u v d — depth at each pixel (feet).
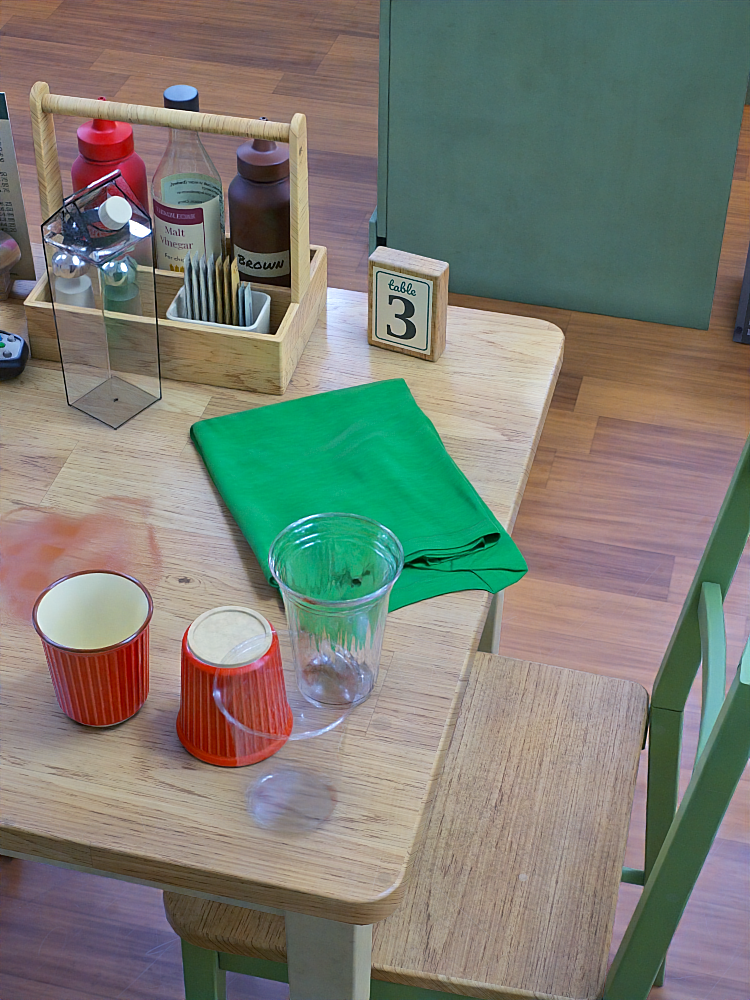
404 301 5.231
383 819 3.983
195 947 5.000
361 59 12.238
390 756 4.127
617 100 9.033
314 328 5.459
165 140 11.338
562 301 9.876
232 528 4.739
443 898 5.005
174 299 5.227
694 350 9.621
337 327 5.464
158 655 4.371
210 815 3.987
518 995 4.778
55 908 6.761
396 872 3.871
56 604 4.143
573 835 5.183
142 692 4.181
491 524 4.671
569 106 9.121
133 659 4.064
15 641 4.404
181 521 4.758
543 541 8.409
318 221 10.602
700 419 9.150
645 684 7.698
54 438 5.028
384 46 9.170
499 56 9.043
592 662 7.797
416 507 4.757
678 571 8.257
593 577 8.220
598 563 8.294
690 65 8.817
